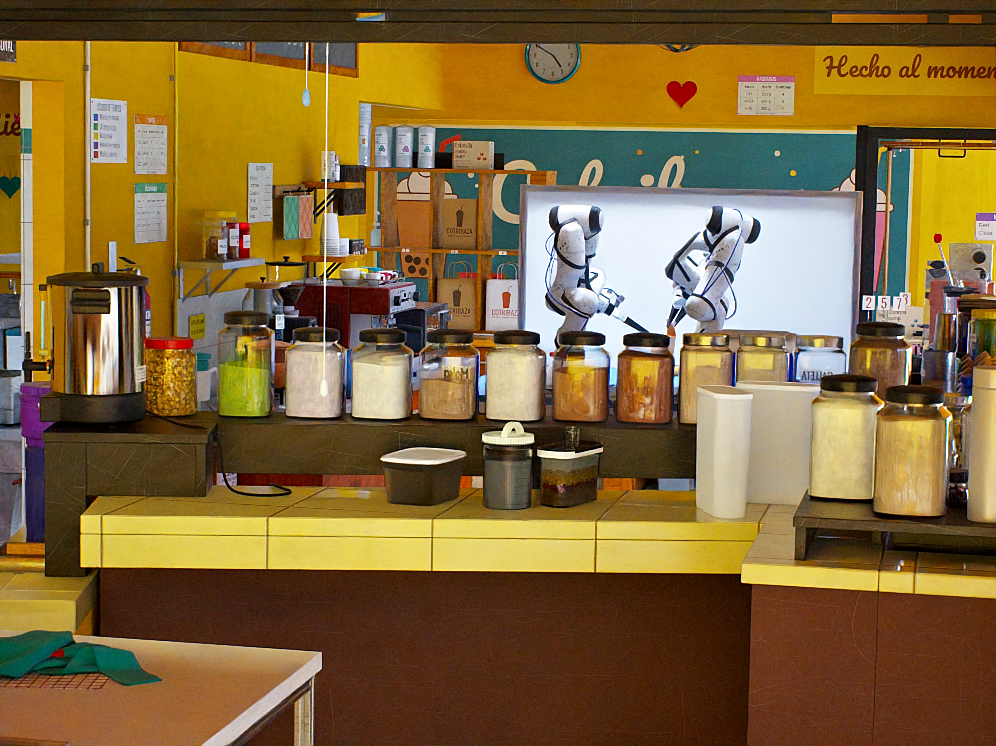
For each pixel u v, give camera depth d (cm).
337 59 944.9
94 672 377.5
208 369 799.3
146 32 427.4
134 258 725.6
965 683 388.0
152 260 741.8
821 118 1102.6
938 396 394.9
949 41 393.1
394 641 464.1
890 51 1091.5
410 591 463.1
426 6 409.1
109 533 431.9
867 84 1095.6
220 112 803.4
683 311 854.5
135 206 723.7
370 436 475.0
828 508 405.0
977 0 386.4
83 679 372.3
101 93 692.2
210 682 372.6
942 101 1088.3
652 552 437.1
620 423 486.9
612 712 467.9
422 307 946.6
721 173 1256.1
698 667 467.7
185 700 360.0
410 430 475.3
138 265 729.4
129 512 435.3
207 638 462.3
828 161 1241.6
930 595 387.8
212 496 457.9
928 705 389.9
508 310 1122.4
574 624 465.5
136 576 460.2
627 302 931.3
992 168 1221.7
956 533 388.7
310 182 905.2
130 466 455.1
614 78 1124.4
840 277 905.5
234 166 821.3
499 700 466.5
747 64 1108.3
